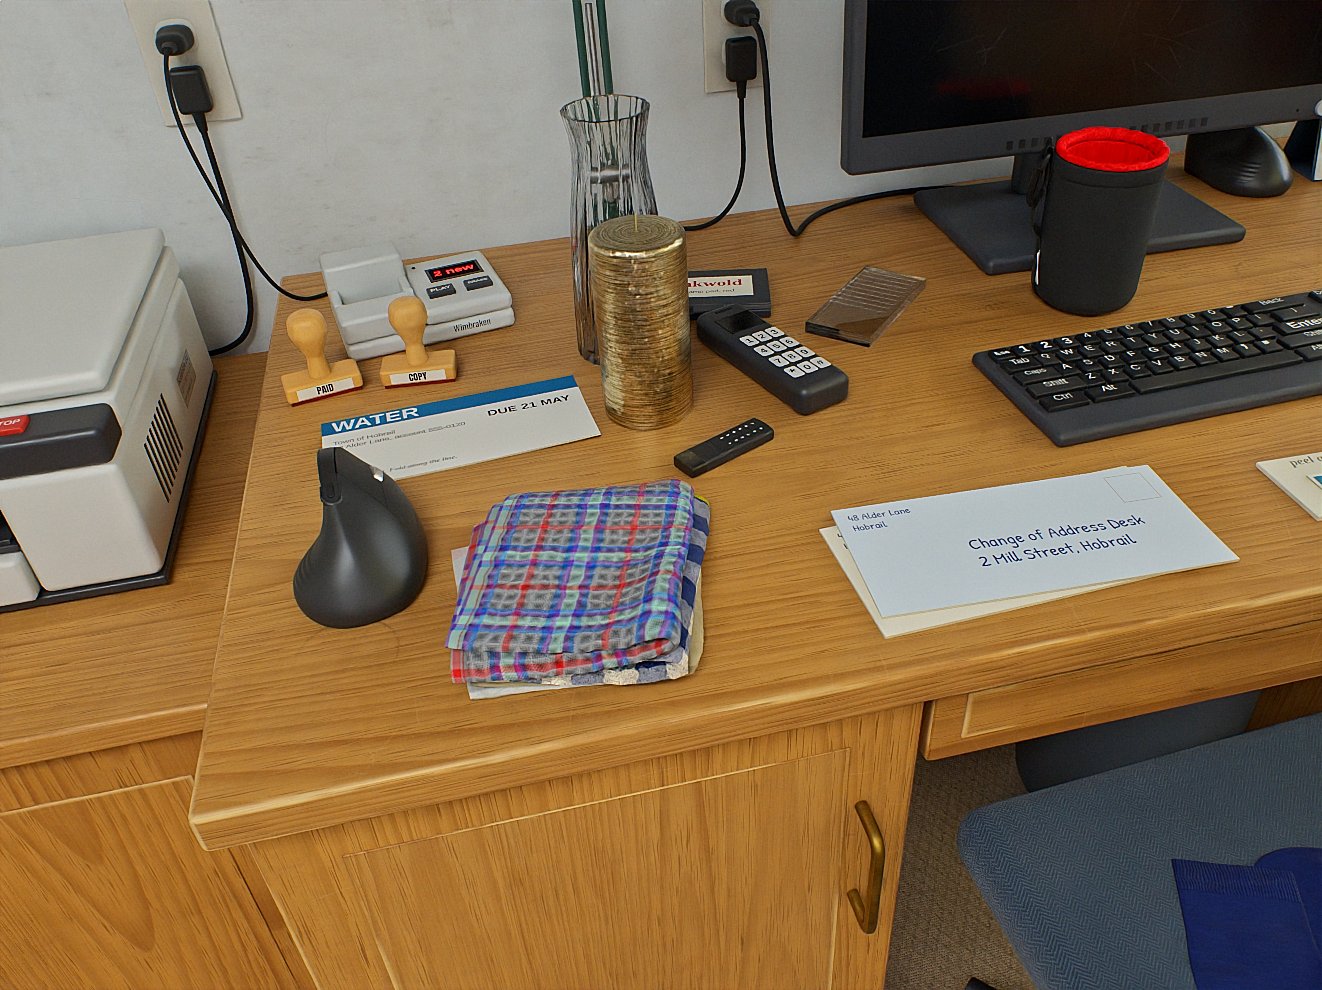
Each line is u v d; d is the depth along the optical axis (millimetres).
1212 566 645
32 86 945
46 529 759
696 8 1026
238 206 1043
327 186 1050
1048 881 823
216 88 973
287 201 1051
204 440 978
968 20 896
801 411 799
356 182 1054
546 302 987
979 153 961
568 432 801
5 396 742
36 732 699
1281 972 750
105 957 863
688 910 715
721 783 642
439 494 751
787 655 605
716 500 727
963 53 910
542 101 1046
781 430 792
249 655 631
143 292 880
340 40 976
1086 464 735
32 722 706
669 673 581
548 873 658
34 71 939
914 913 1270
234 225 947
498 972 710
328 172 1043
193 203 1033
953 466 743
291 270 1092
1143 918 794
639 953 734
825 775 660
